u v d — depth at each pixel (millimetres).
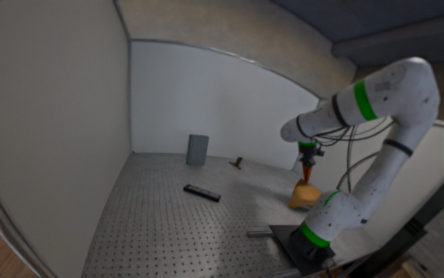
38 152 182
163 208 611
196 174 918
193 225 552
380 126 467
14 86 90
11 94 91
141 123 1034
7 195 131
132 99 882
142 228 515
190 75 802
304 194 712
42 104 156
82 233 385
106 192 610
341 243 582
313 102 915
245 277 409
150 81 804
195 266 424
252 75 799
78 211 361
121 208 589
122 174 838
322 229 376
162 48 629
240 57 684
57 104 196
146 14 609
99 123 444
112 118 588
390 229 547
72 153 301
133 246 454
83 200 390
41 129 175
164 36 802
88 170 410
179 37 820
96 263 394
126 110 872
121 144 841
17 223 139
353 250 552
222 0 518
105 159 566
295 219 677
